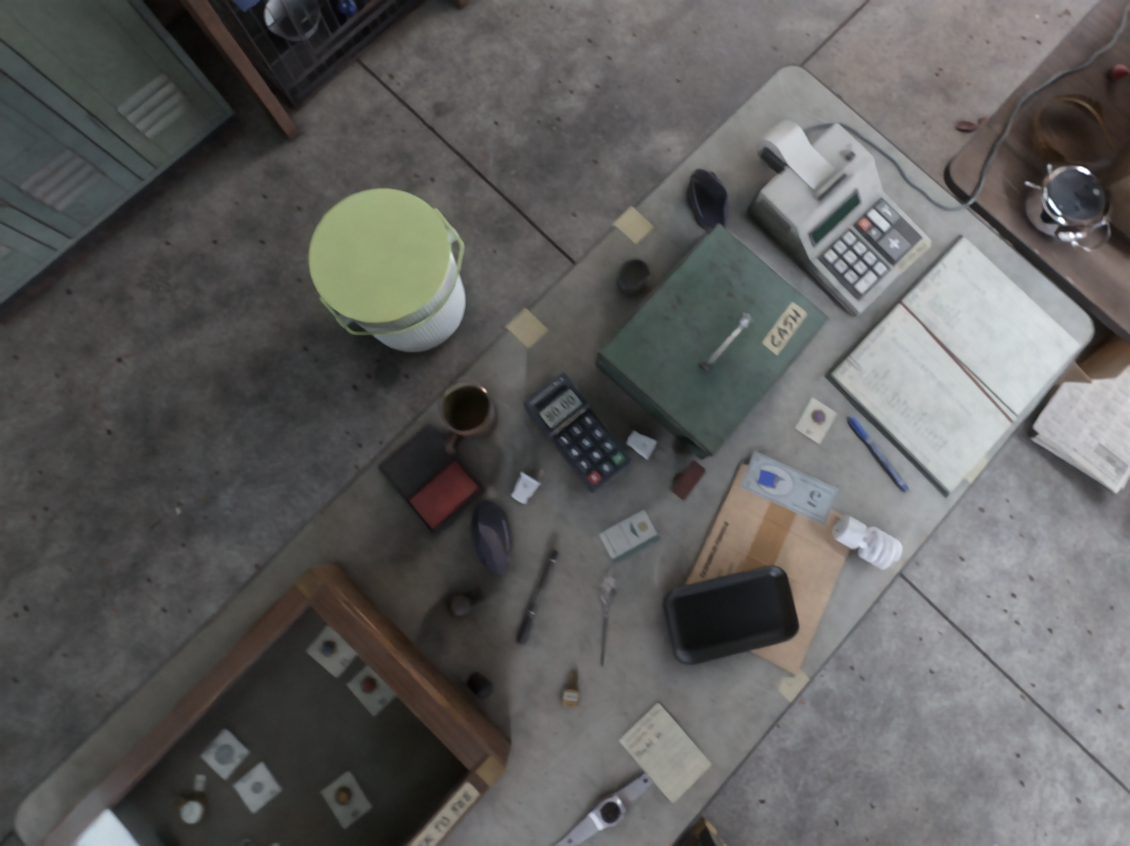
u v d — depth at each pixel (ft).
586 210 6.226
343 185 6.185
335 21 6.471
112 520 5.551
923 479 3.415
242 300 5.945
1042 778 5.443
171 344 5.847
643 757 3.113
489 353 3.454
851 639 5.594
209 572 5.503
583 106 6.428
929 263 3.641
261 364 5.844
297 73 6.351
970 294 3.574
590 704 3.154
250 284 5.975
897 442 3.428
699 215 3.604
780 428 3.437
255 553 5.545
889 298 3.593
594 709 3.151
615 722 3.143
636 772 3.105
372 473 3.318
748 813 5.312
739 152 3.722
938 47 6.707
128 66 4.928
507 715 3.132
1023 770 5.449
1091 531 5.841
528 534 3.291
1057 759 5.475
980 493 5.867
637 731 3.134
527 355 3.459
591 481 3.238
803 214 3.388
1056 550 5.798
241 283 5.974
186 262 5.992
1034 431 5.942
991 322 3.548
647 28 6.619
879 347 3.487
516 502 3.318
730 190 3.676
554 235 6.168
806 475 3.376
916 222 3.684
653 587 3.266
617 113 6.428
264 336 5.891
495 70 6.467
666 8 6.671
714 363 3.180
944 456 3.392
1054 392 5.997
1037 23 6.805
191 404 5.756
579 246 6.157
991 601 5.695
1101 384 5.943
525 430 3.386
